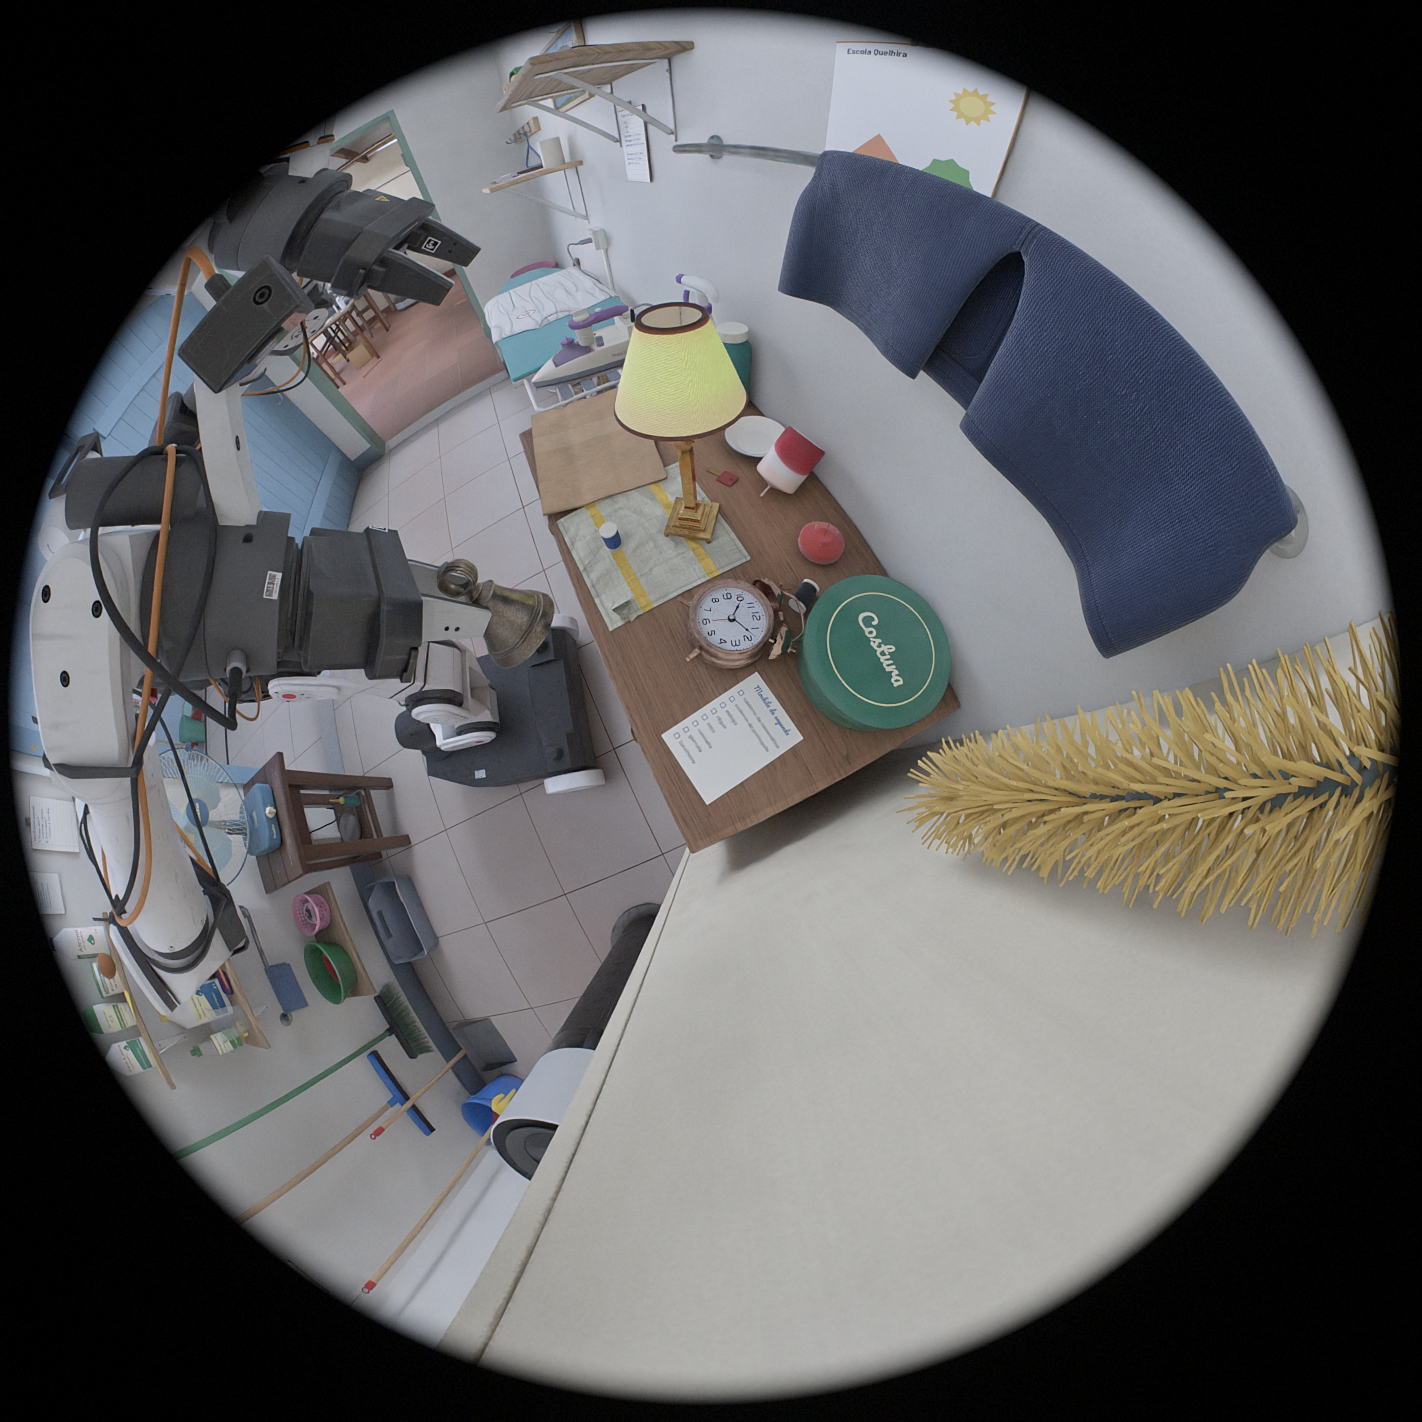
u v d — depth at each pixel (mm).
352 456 1572
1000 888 156
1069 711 303
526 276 813
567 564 551
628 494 568
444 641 753
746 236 295
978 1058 73
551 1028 1166
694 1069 135
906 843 293
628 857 1288
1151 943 57
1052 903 117
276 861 699
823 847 408
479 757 1192
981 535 331
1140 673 201
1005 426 167
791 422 545
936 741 606
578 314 507
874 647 440
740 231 293
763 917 298
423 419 1770
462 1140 734
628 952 922
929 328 165
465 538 1544
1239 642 93
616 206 424
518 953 1228
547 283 766
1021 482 187
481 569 1507
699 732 501
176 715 1297
